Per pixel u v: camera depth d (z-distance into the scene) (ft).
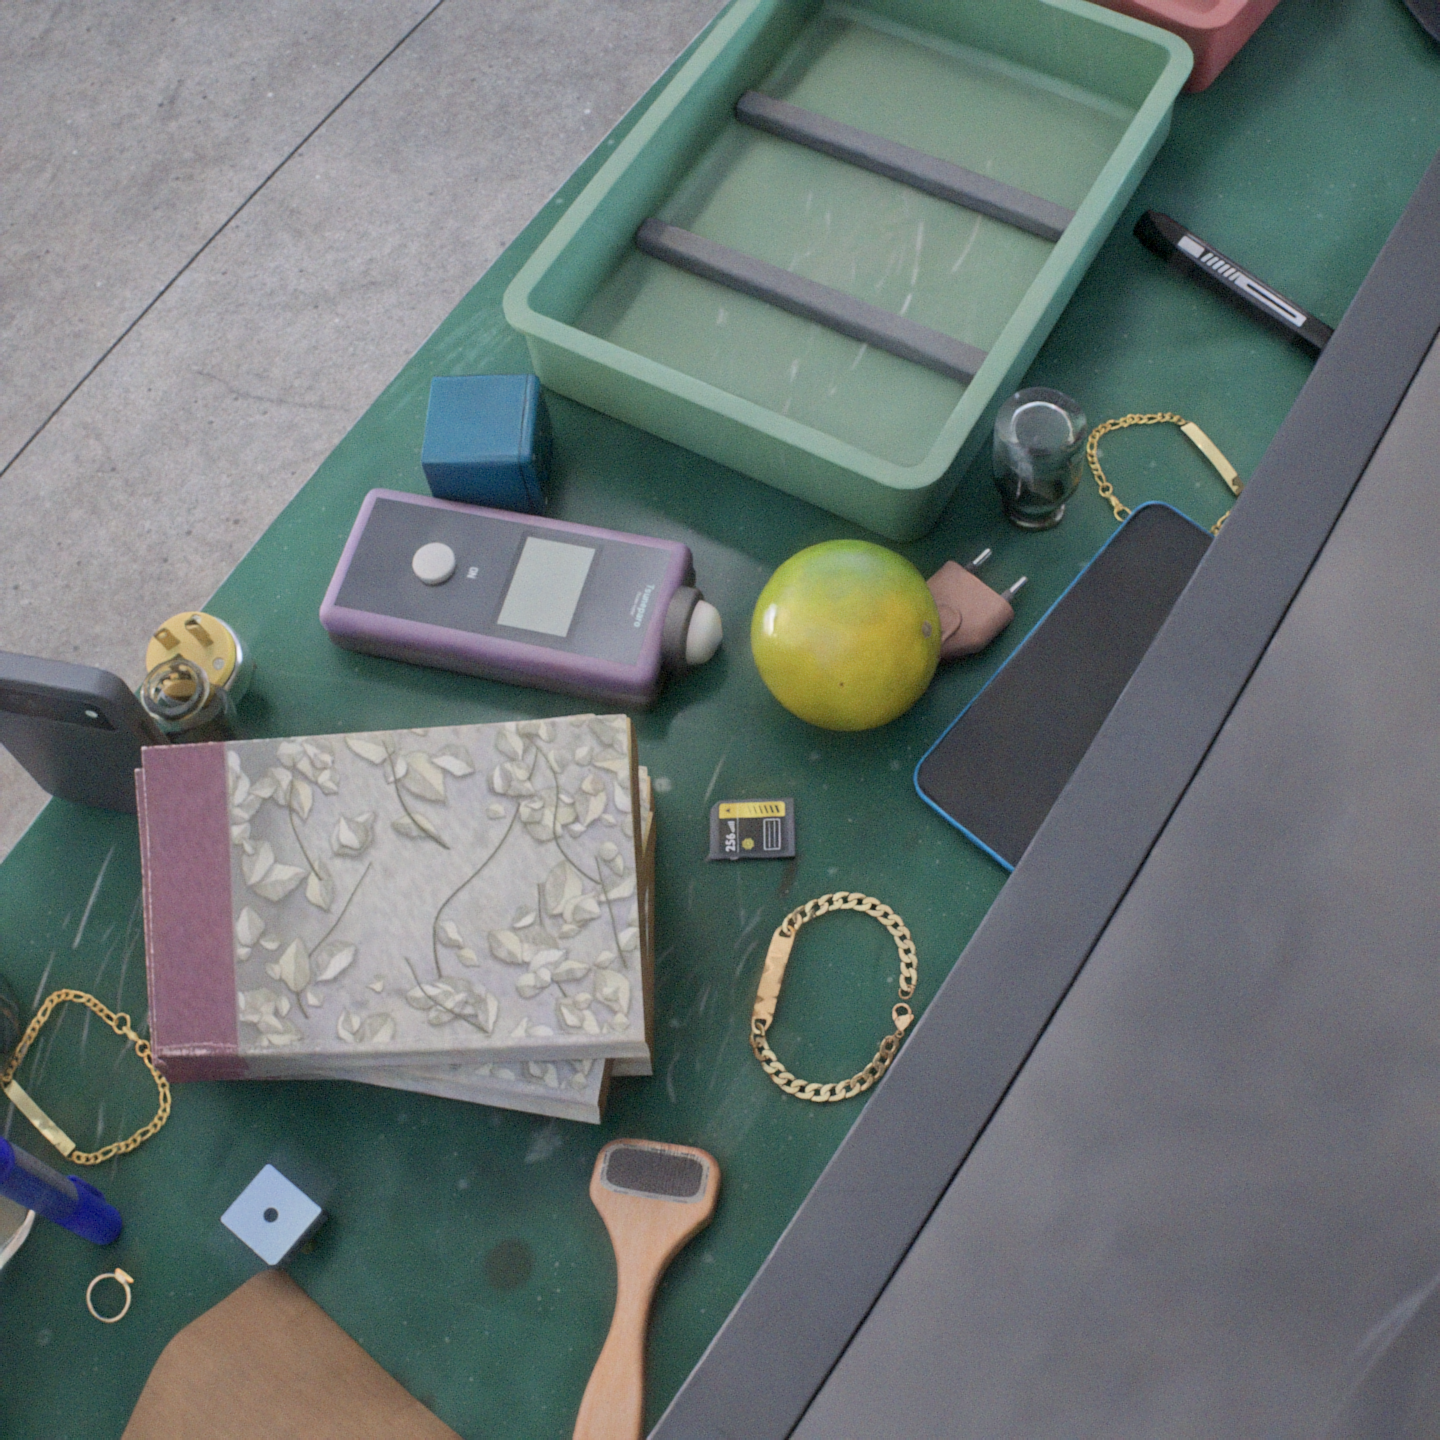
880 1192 1.132
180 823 2.119
